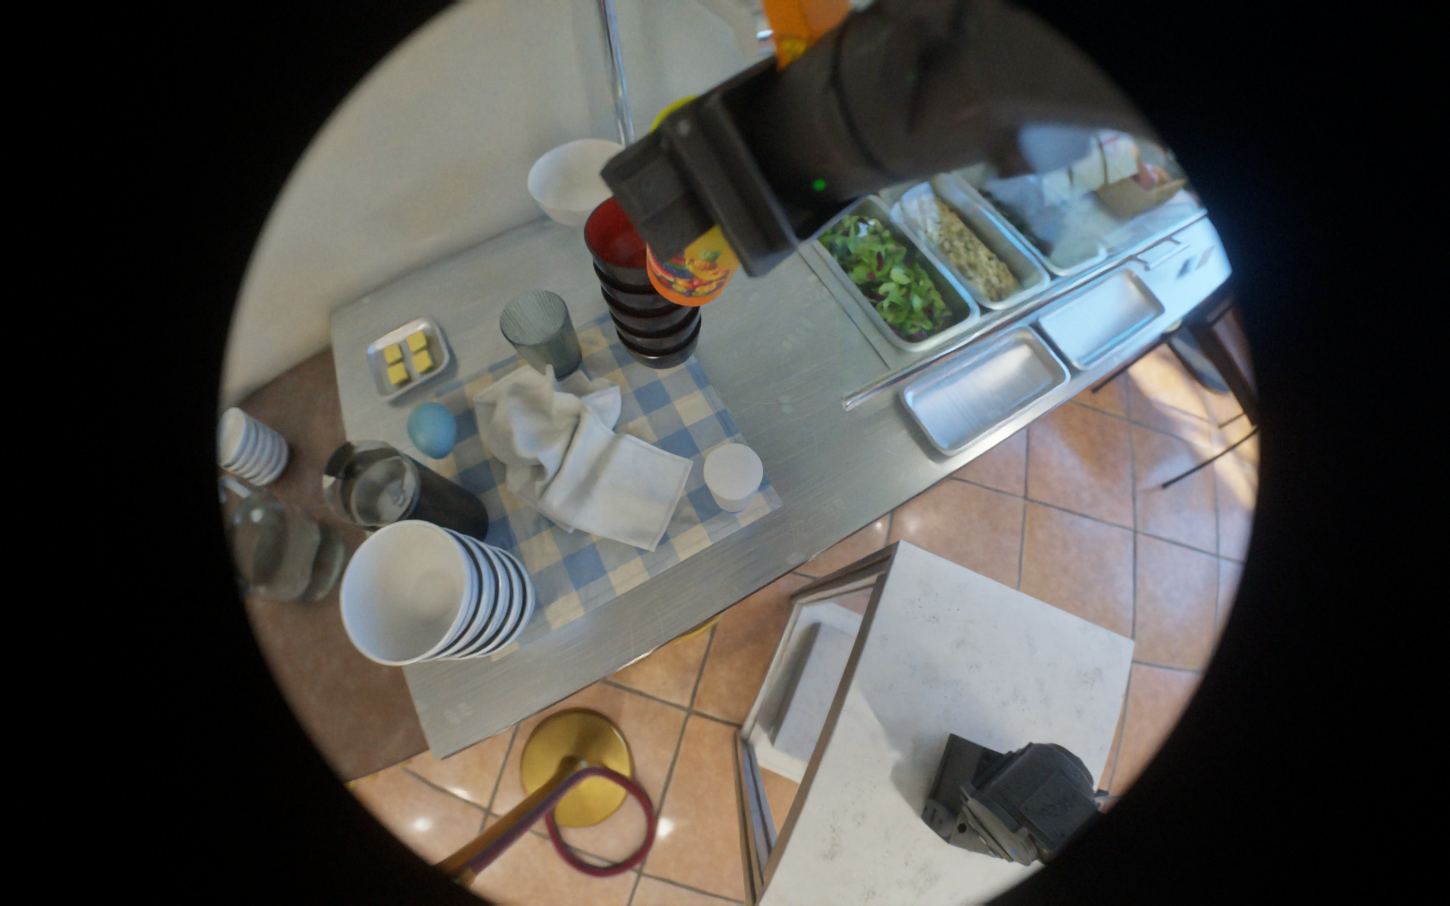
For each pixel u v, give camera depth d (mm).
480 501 545
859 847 413
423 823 1051
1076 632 498
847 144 134
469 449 578
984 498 1475
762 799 696
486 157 609
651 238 186
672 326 518
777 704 1099
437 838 1038
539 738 1149
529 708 468
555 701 479
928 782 438
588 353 638
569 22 509
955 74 94
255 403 659
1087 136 109
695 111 157
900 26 82
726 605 518
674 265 285
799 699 1016
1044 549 1414
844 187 157
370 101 454
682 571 531
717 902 1026
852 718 462
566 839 1073
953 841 363
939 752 450
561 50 537
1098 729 455
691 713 1215
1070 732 455
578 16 508
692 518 554
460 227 678
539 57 530
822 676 1036
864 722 461
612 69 513
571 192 589
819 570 1373
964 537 1423
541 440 554
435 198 617
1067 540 1426
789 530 553
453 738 451
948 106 102
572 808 1080
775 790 1144
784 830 448
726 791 1140
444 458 572
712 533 548
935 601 511
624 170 169
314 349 695
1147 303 720
